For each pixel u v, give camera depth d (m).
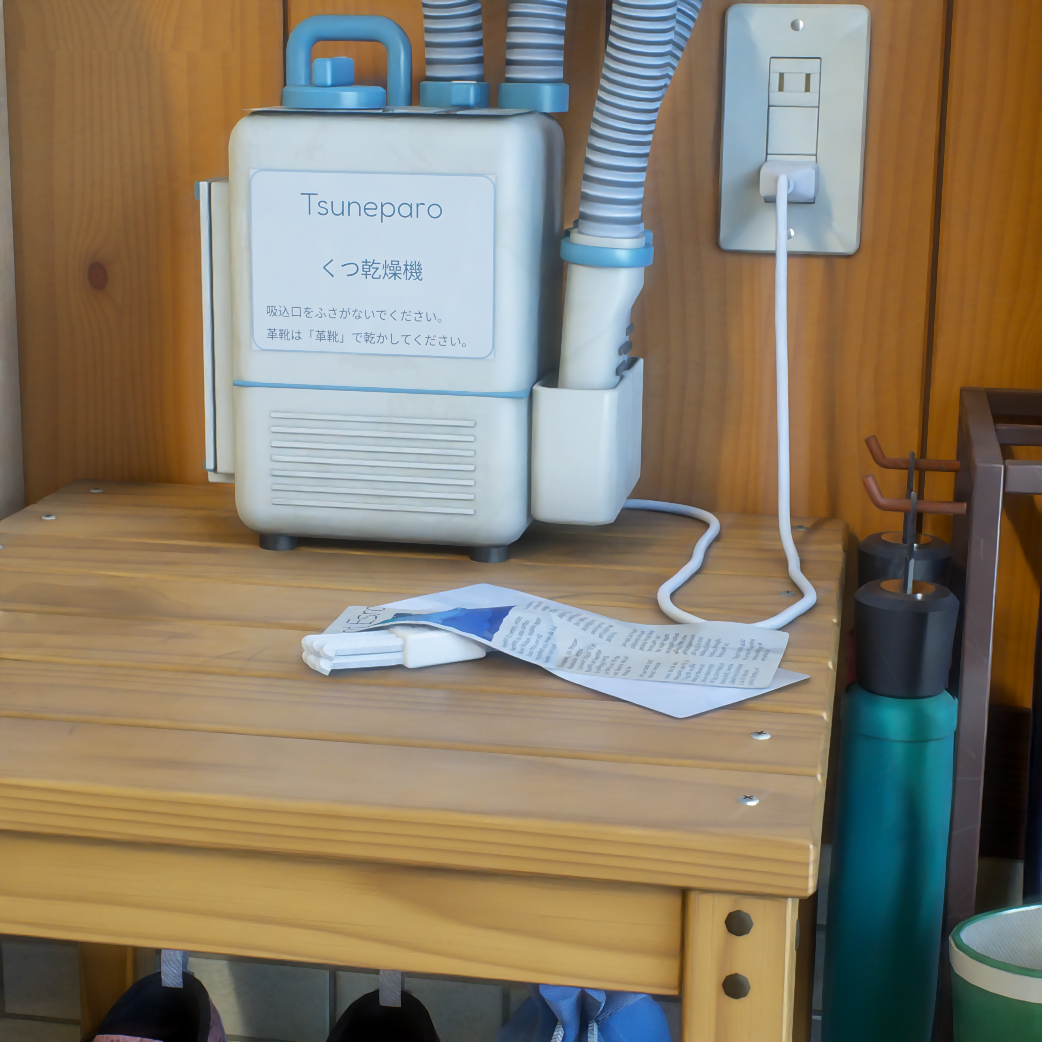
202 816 0.645
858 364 1.022
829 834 1.076
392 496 0.919
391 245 0.893
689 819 0.626
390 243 0.893
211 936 0.669
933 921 0.896
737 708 0.737
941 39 0.981
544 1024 0.841
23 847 0.674
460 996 1.140
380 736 0.698
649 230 0.962
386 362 0.906
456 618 0.780
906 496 0.972
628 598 0.873
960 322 1.009
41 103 1.067
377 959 0.660
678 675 0.762
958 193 0.995
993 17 0.974
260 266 0.906
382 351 0.904
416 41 1.025
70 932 0.678
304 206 0.896
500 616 0.789
